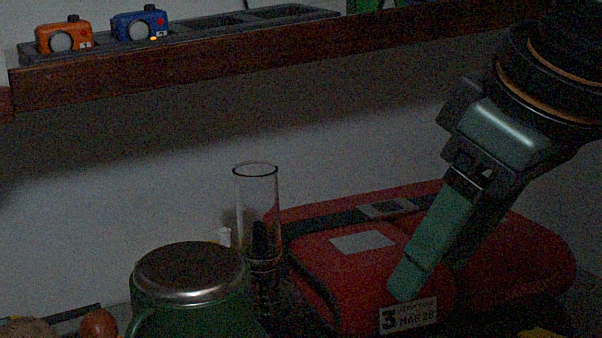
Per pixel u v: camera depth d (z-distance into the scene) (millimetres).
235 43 765
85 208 1030
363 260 937
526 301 951
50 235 1023
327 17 822
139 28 794
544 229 984
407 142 1172
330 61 1097
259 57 777
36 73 709
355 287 899
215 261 617
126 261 1068
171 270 610
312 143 1119
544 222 1295
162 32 808
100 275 1060
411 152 1178
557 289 954
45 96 716
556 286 951
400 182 1185
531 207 1279
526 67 383
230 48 765
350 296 894
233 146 1079
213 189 1085
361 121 1137
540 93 380
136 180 1044
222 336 585
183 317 577
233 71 772
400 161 1176
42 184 1003
